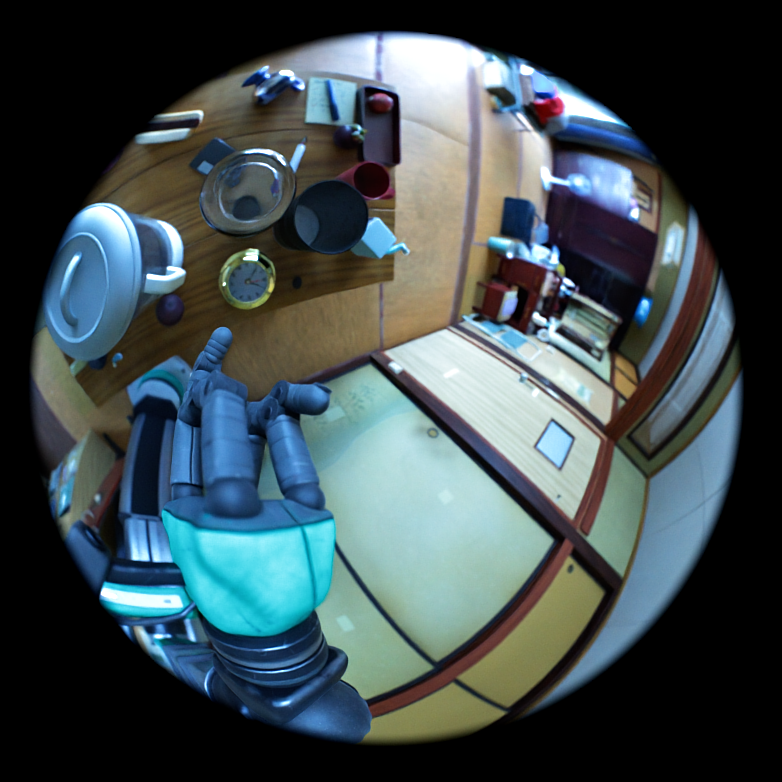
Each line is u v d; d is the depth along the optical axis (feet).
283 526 0.171
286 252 1.087
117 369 0.613
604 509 2.031
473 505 2.745
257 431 0.350
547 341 6.277
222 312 1.049
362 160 0.837
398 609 1.676
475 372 4.881
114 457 1.711
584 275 5.947
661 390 1.660
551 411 3.901
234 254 0.878
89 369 0.392
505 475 2.885
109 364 0.544
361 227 0.754
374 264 1.524
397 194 2.959
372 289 4.152
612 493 2.190
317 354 4.340
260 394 3.981
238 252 0.887
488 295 5.946
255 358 3.481
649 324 4.386
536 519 2.401
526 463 3.050
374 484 3.065
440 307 5.779
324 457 3.394
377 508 2.779
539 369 5.035
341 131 0.571
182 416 0.269
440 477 3.133
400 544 2.379
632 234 2.685
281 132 0.475
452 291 5.651
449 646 1.171
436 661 0.999
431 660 0.985
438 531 2.495
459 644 1.172
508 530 2.368
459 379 4.682
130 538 0.646
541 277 4.837
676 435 1.304
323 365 4.611
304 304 3.492
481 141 2.475
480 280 6.113
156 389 2.026
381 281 1.668
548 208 5.538
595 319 4.462
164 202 0.361
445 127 2.006
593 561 1.416
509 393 4.342
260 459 0.352
